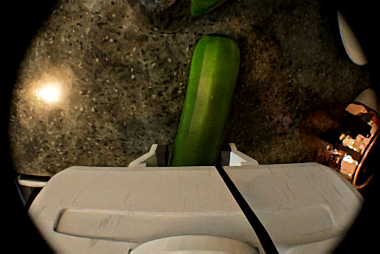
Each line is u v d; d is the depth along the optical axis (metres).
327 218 0.072
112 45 0.129
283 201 0.082
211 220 0.077
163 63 0.145
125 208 0.080
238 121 0.188
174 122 0.171
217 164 0.112
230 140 0.197
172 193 0.090
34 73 0.121
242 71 0.164
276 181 0.096
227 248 0.052
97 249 0.060
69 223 0.072
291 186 0.091
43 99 0.132
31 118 0.136
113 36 0.127
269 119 0.197
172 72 0.150
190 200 0.085
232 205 0.082
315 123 0.175
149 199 0.086
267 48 0.159
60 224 0.071
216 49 0.112
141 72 0.144
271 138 0.210
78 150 0.160
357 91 0.214
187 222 0.076
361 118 0.134
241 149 0.207
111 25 0.123
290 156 0.234
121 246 0.062
